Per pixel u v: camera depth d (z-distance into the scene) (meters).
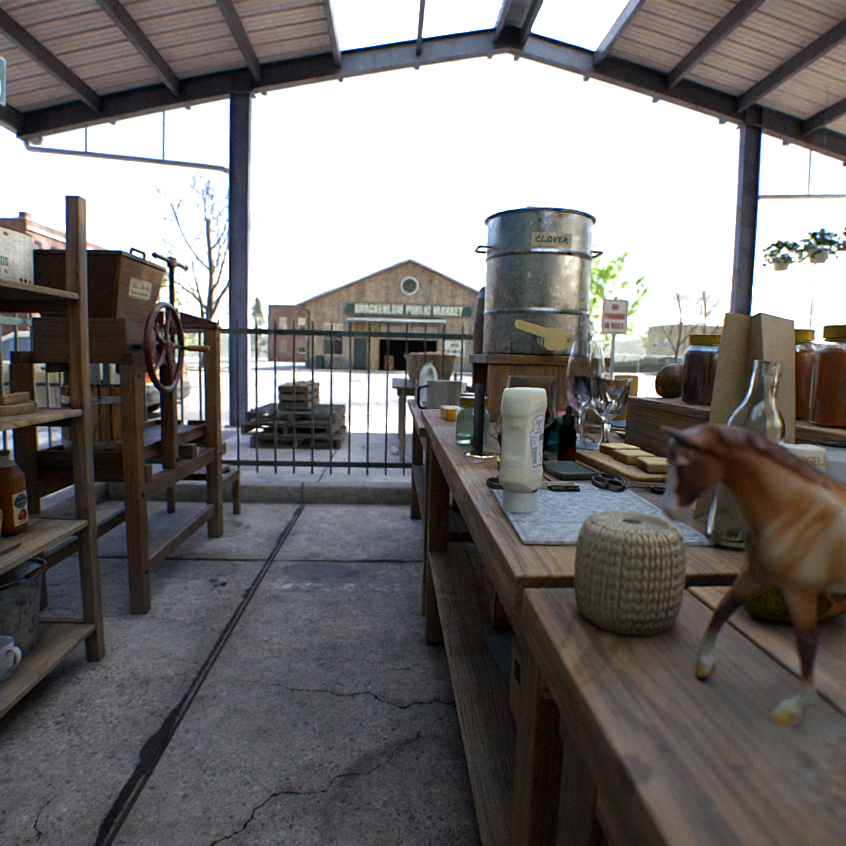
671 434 0.283
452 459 1.014
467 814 1.237
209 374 3.001
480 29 7.345
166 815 1.195
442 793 1.300
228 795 1.266
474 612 1.495
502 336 1.663
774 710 0.279
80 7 5.421
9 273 1.484
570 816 0.409
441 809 1.250
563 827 0.424
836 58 6.298
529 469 0.635
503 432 0.638
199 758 1.384
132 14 5.723
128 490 2.095
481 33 7.419
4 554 1.411
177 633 2.023
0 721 1.466
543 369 1.617
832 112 7.207
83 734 1.443
